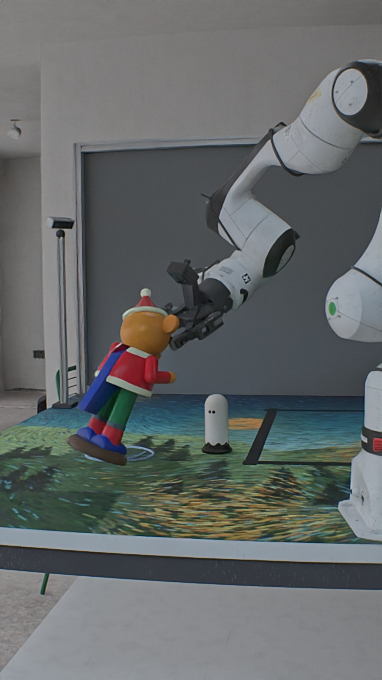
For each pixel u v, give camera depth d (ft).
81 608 7.148
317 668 5.932
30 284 25.032
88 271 8.035
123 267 7.968
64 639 6.498
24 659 6.116
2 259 25.127
